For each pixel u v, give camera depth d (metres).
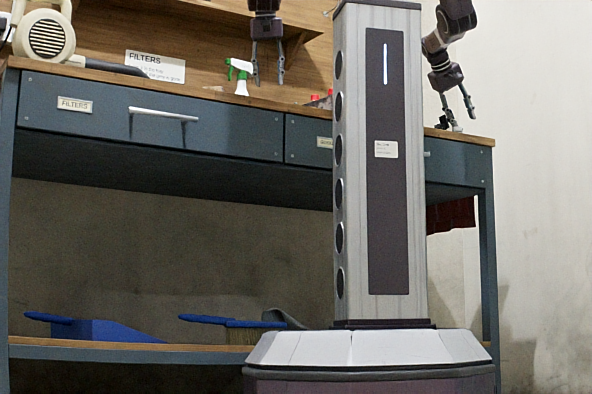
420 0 3.403
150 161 2.016
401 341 1.549
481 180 2.558
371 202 1.627
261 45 2.853
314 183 2.355
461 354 1.602
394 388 1.488
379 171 1.646
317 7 3.038
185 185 2.336
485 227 2.561
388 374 1.488
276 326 2.181
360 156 1.640
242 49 2.800
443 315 3.180
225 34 2.766
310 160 2.174
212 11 2.617
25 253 2.199
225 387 2.543
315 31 2.843
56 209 2.291
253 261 2.704
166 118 1.926
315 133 2.200
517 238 3.093
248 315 2.652
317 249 2.875
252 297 2.675
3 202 1.635
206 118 1.997
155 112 1.862
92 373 2.262
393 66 1.704
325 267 2.882
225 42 2.761
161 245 2.500
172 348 1.841
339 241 1.645
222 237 2.646
